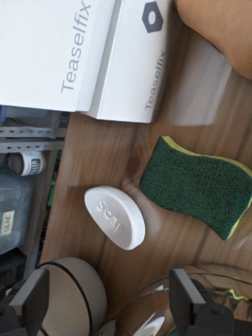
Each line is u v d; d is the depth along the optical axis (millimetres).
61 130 1045
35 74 163
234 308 202
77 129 380
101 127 353
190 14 221
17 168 1008
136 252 336
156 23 233
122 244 309
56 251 432
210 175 245
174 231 301
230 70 252
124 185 338
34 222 1153
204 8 209
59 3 157
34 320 111
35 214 1143
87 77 202
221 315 93
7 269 1141
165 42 255
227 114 257
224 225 241
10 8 137
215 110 263
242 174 228
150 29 229
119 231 316
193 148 280
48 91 175
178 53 281
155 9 225
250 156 248
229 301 210
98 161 361
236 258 263
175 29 267
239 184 230
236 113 252
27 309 101
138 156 322
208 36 219
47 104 178
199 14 214
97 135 358
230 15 193
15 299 103
